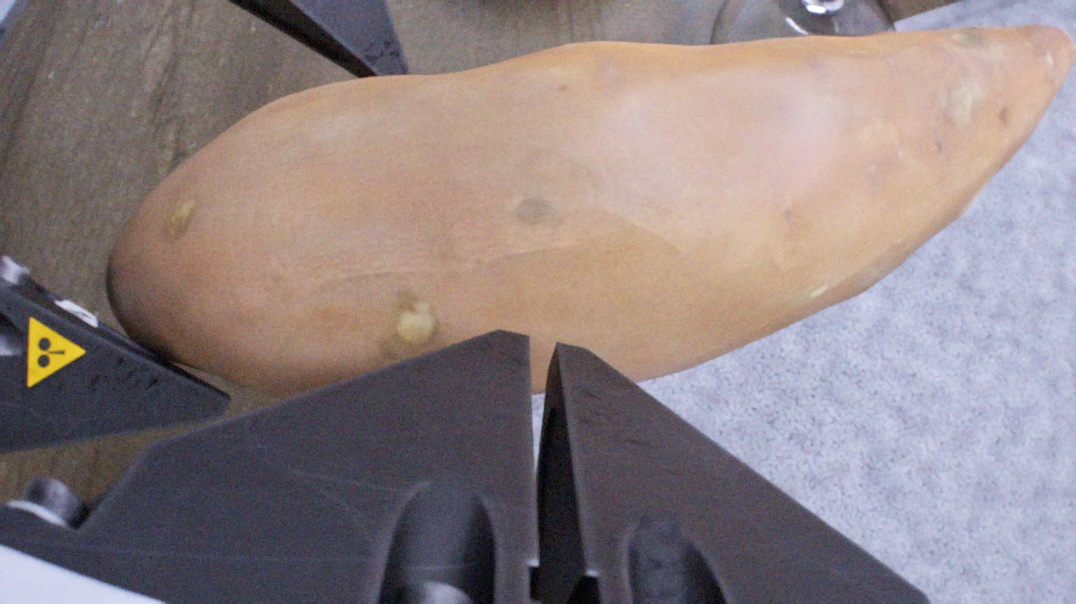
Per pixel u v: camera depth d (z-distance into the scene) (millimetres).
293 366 122
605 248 110
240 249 118
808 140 115
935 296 293
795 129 115
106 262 335
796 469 276
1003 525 261
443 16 362
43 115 370
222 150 123
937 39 128
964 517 263
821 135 115
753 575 64
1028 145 311
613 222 109
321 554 54
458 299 113
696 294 115
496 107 115
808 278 119
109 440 306
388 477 66
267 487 59
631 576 63
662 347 121
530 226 109
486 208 110
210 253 120
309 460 65
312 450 66
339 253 114
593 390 94
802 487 274
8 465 306
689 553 66
